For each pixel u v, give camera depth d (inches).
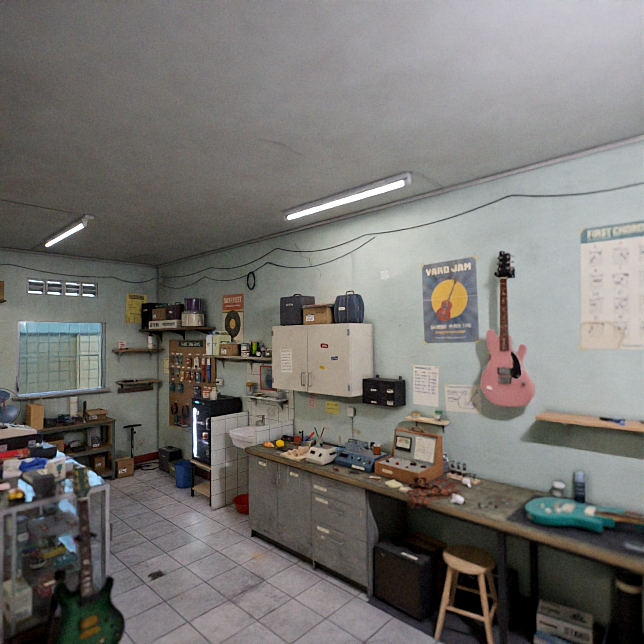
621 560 72.02
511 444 107.74
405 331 129.71
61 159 98.79
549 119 82.57
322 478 122.64
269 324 174.87
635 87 72.10
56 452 124.12
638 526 81.74
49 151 94.51
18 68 65.43
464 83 70.47
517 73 67.91
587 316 96.37
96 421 204.82
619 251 92.34
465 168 106.49
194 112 78.73
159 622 103.33
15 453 126.64
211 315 205.42
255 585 118.41
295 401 163.57
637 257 90.14
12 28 57.00
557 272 100.79
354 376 130.68
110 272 226.12
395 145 93.21
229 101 75.17
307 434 158.84
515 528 84.01
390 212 133.92
